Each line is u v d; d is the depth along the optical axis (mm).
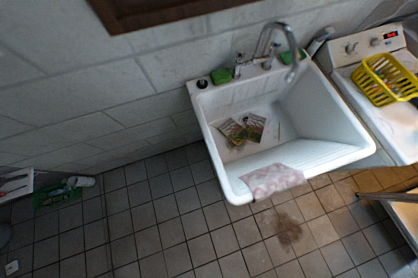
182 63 558
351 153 536
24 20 319
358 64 660
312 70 663
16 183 825
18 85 437
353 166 708
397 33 676
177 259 1157
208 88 625
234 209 1269
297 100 806
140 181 1354
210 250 1174
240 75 640
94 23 363
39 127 615
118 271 1136
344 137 620
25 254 1177
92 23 361
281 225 1226
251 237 1201
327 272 1122
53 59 404
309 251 1166
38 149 745
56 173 1074
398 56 672
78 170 1155
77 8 329
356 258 1148
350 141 602
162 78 591
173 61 537
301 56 671
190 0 387
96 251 1179
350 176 1349
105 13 345
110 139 888
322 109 677
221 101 725
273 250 1170
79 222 1248
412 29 699
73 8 327
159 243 1193
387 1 616
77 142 803
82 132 738
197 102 604
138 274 1129
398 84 623
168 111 820
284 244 1182
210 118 858
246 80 641
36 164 870
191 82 637
